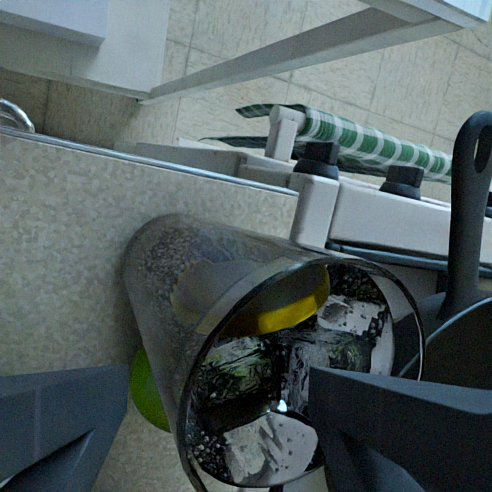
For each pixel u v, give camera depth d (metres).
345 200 0.315
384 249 0.357
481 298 0.300
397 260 0.349
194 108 1.154
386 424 0.061
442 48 1.460
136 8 0.903
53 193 0.222
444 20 0.279
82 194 0.228
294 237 0.309
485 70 1.568
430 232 0.361
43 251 0.227
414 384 0.067
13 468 0.051
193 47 1.115
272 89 1.235
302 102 1.286
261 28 1.179
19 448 0.052
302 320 0.131
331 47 0.376
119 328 0.255
